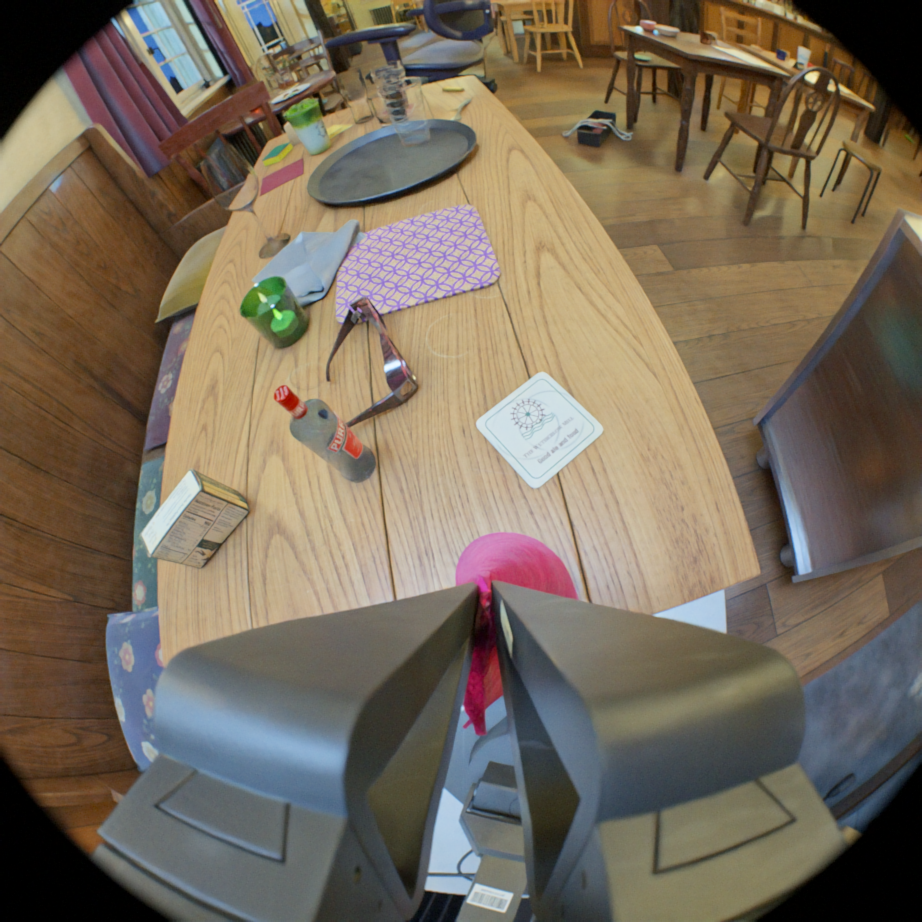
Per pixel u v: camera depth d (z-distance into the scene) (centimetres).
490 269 50.1
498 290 49.1
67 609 54.4
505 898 16.5
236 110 84.8
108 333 82.9
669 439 37.8
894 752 47.5
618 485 37.2
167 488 47.8
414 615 5.8
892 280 34.5
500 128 68.7
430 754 5.3
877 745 52.9
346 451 36.5
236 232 71.5
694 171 161.1
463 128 68.1
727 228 141.1
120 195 81.8
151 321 102.6
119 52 49.7
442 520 39.2
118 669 53.3
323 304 54.3
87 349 74.5
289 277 56.8
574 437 39.7
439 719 6.0
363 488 42.0
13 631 37.1
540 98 220.5
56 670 44.5
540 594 7.4
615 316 44.5
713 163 144.6
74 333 69.4
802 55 90.9
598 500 37.1
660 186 158.1
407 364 46.2
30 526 50.1
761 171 114.8
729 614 89.5
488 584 9.3
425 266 52.6
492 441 41.2
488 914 15.1
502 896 16.7
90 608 61.4
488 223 54.9
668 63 149.6
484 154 64.3
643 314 44.0
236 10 209.9
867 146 170.1
